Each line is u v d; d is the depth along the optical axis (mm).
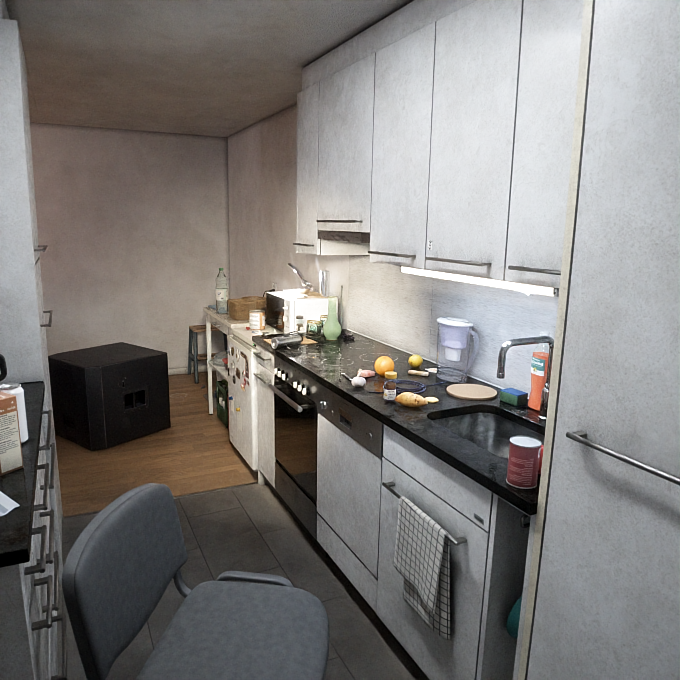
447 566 1576
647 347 1008
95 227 5061
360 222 2412
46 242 4905
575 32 1366
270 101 3780
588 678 1176
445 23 1815
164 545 1535
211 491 3195
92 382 3626
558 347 1196
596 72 1059
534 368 1919
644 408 1021
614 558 1101
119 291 5257
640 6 966
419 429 1732
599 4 1039
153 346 5494
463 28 1738
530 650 1332
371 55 2248
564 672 1237
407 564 1734
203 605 1534
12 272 2038
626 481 1066
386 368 2297
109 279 5198
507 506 1430
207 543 2674
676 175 935
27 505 1212
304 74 2901
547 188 1488
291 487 2774
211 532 2771
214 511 2975
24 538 1085
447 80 1829
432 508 1671
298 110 2954
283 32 2395
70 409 3780
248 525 2845
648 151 977
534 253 1547
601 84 1051
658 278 979
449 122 1836
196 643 1400
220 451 3763
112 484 3248
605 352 1090
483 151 1701
